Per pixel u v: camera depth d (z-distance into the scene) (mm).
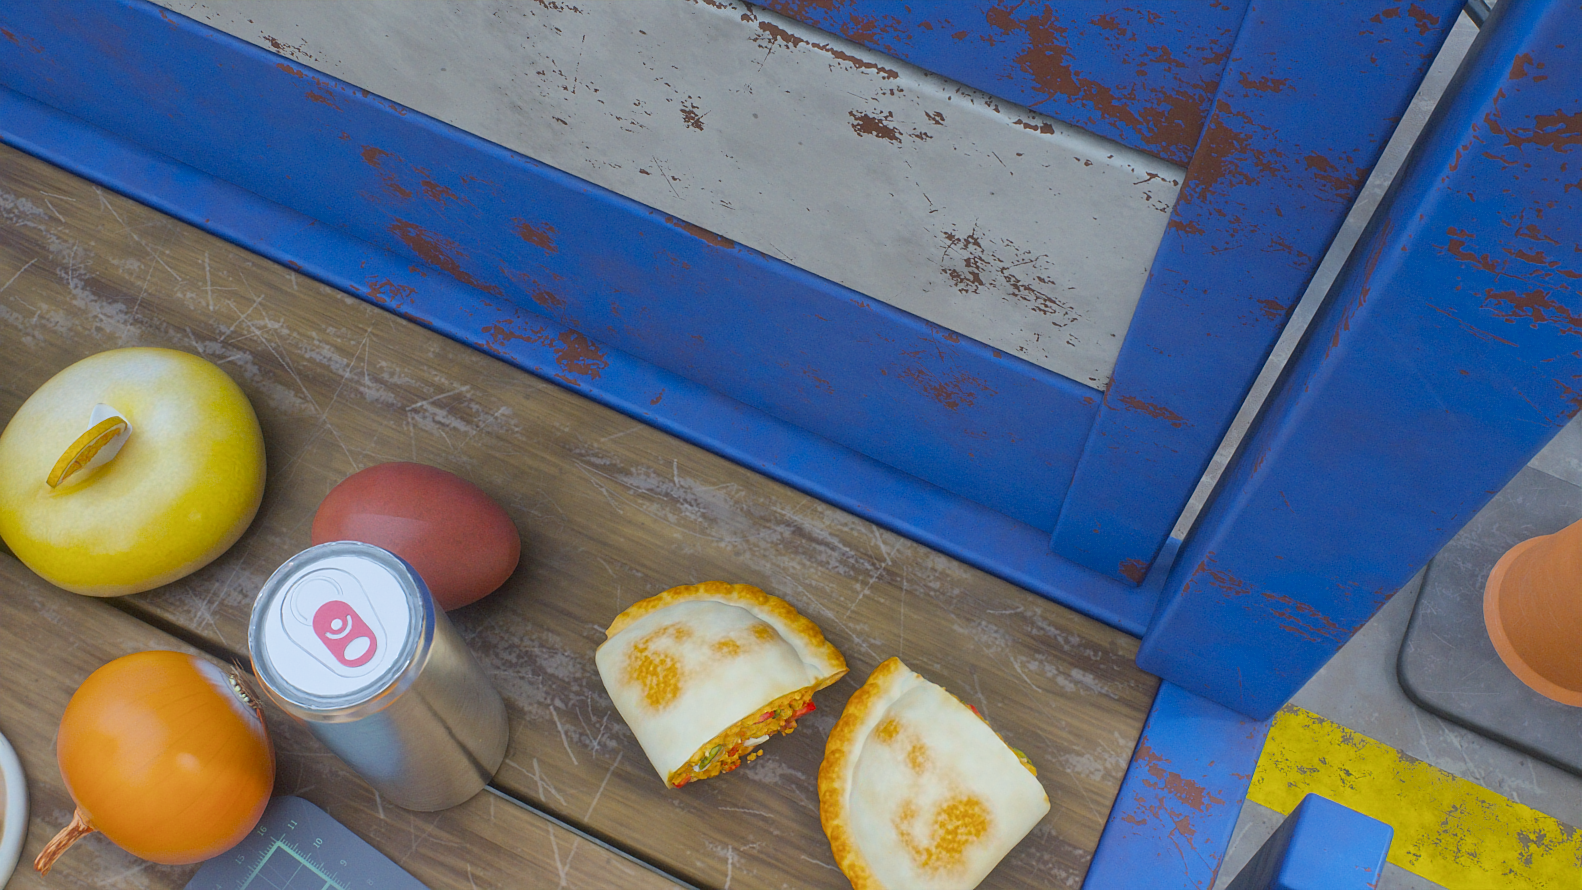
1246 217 408
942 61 415
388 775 553
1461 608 1519
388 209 658
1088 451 558
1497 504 1560
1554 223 319
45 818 617
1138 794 618
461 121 562
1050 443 574
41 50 676
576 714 630
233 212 723
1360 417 410
